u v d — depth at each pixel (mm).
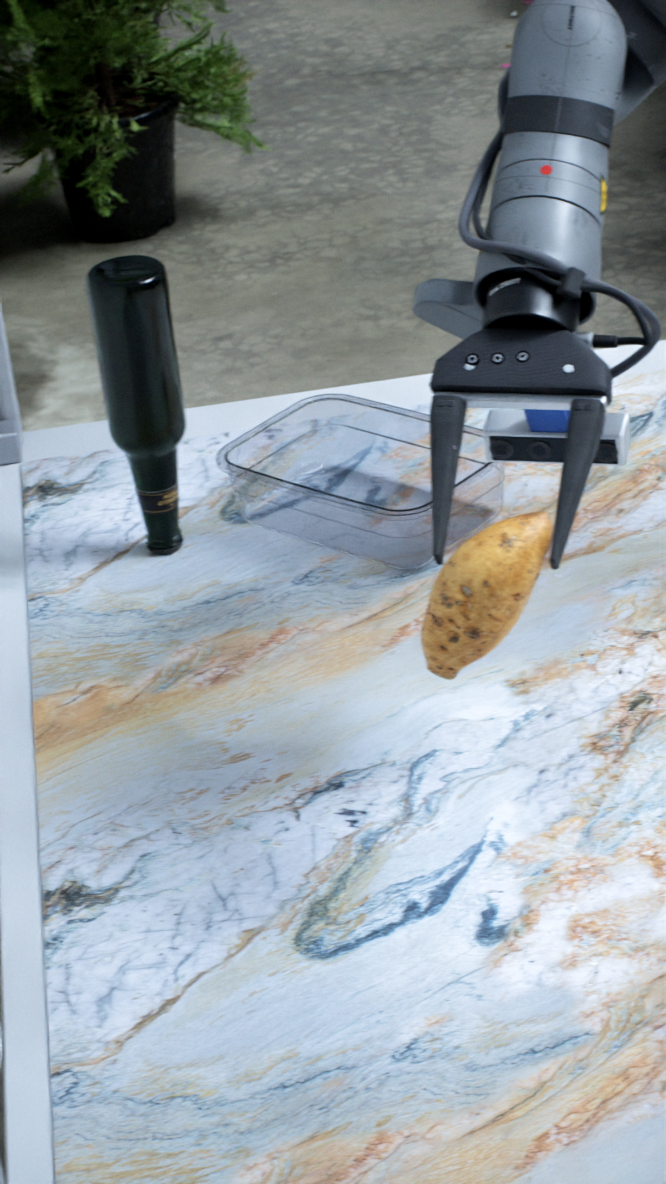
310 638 2202
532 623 2188
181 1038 1804
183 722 2119
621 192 5039
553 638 2166
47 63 5555
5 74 4993
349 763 2050
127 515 2402
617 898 1882
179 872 1957
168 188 5077
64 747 2106
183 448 2496
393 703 2112
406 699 2114
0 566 2354
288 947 1873
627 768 2009
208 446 2495
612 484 2362
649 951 1831
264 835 1984
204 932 1896
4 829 2027
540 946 1847
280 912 1906
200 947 1883
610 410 2475
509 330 1825
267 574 2293
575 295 1808
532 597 2221
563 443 1920
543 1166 1670
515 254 1814
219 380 4559
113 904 1933
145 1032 1813
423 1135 1703
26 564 2348
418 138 5353
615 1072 1734
